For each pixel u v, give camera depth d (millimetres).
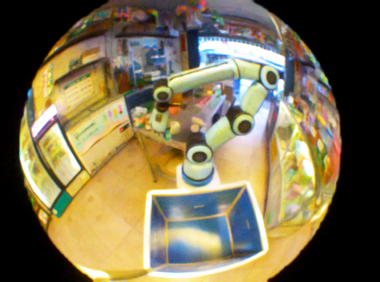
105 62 1484
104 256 604
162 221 772
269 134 1752
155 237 516
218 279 453
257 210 462
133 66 1825
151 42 2201
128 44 1722
